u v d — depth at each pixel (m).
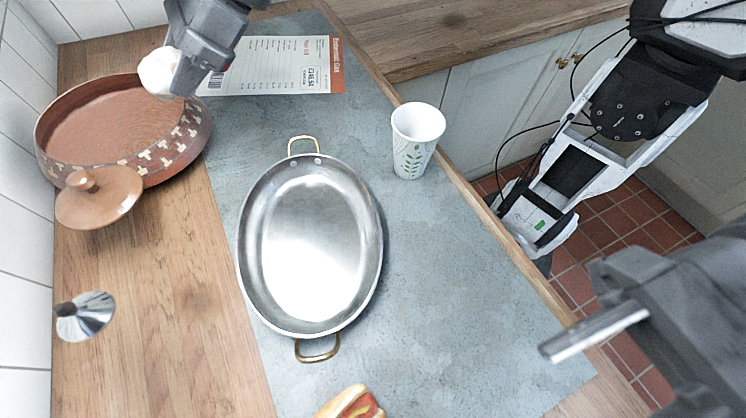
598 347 0.396
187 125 0.476
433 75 0.798
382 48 0.720
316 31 0.739
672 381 0.188
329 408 0.316
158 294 0.405
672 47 0.422
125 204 0.354
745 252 0.166
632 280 0.174
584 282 1.398
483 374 0.371
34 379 0.332
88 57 0.653
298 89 0.625
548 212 0.733
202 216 0.468
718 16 0.358
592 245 1.500
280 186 0.492
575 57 1.025
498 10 0.839
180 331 0.383
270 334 0.383
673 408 0.172
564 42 0.950
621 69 0.495
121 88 0.548
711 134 1.343
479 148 1.260
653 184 1.682
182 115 0.473
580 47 1.015
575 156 0.667
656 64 0.468
